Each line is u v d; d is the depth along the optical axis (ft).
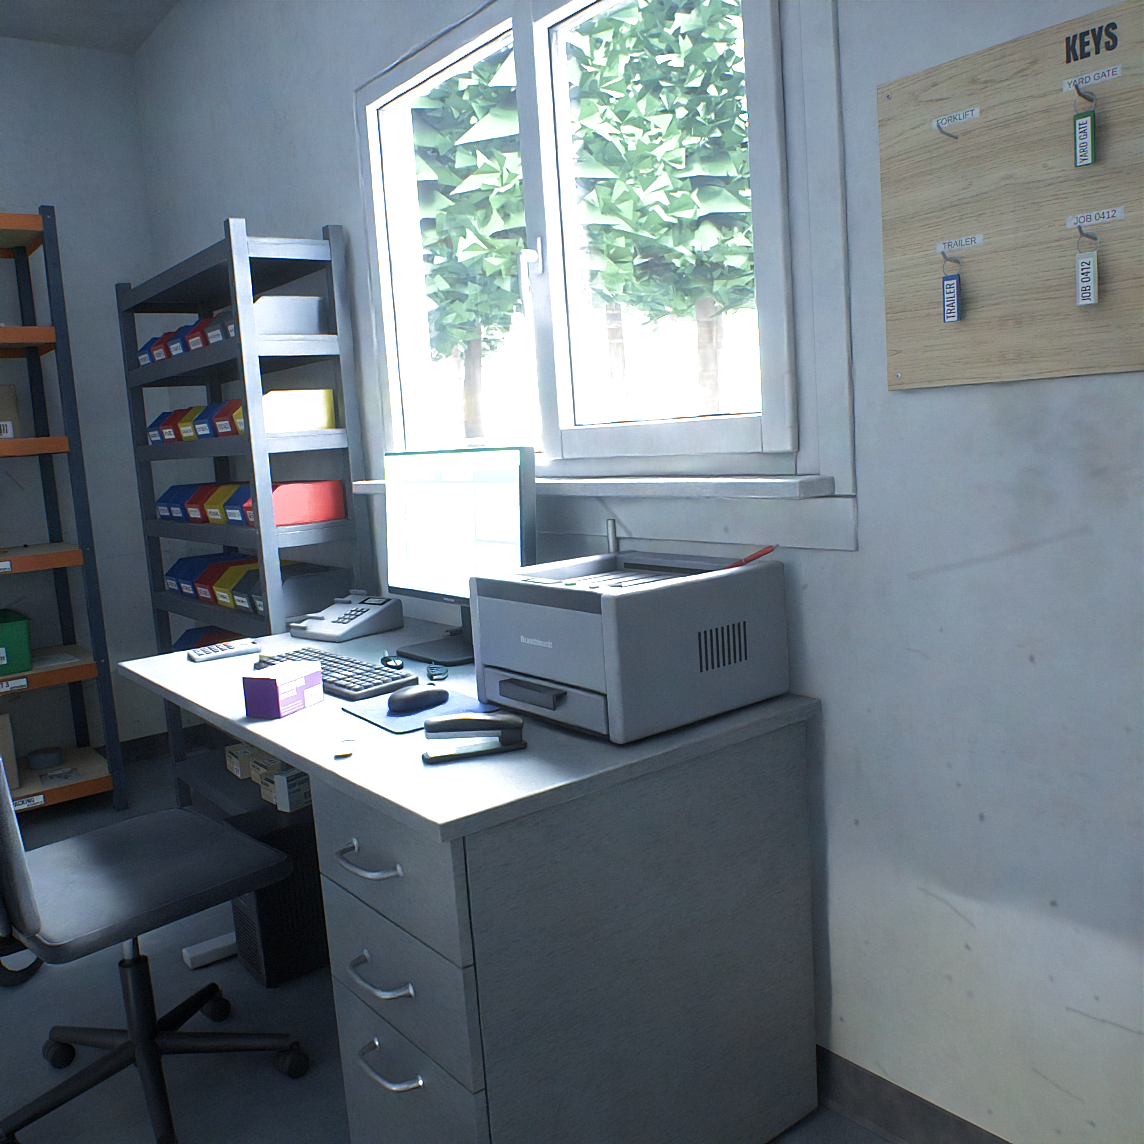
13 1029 7.117
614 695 4.728
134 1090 6.345
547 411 6.870
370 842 4.656
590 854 4.509
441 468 7.058
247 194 10.464
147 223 12.947
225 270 9.527
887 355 4.826
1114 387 4.083
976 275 4.423
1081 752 4.391
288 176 9.666
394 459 7.567
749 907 5.176
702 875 4.952
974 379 4.498
